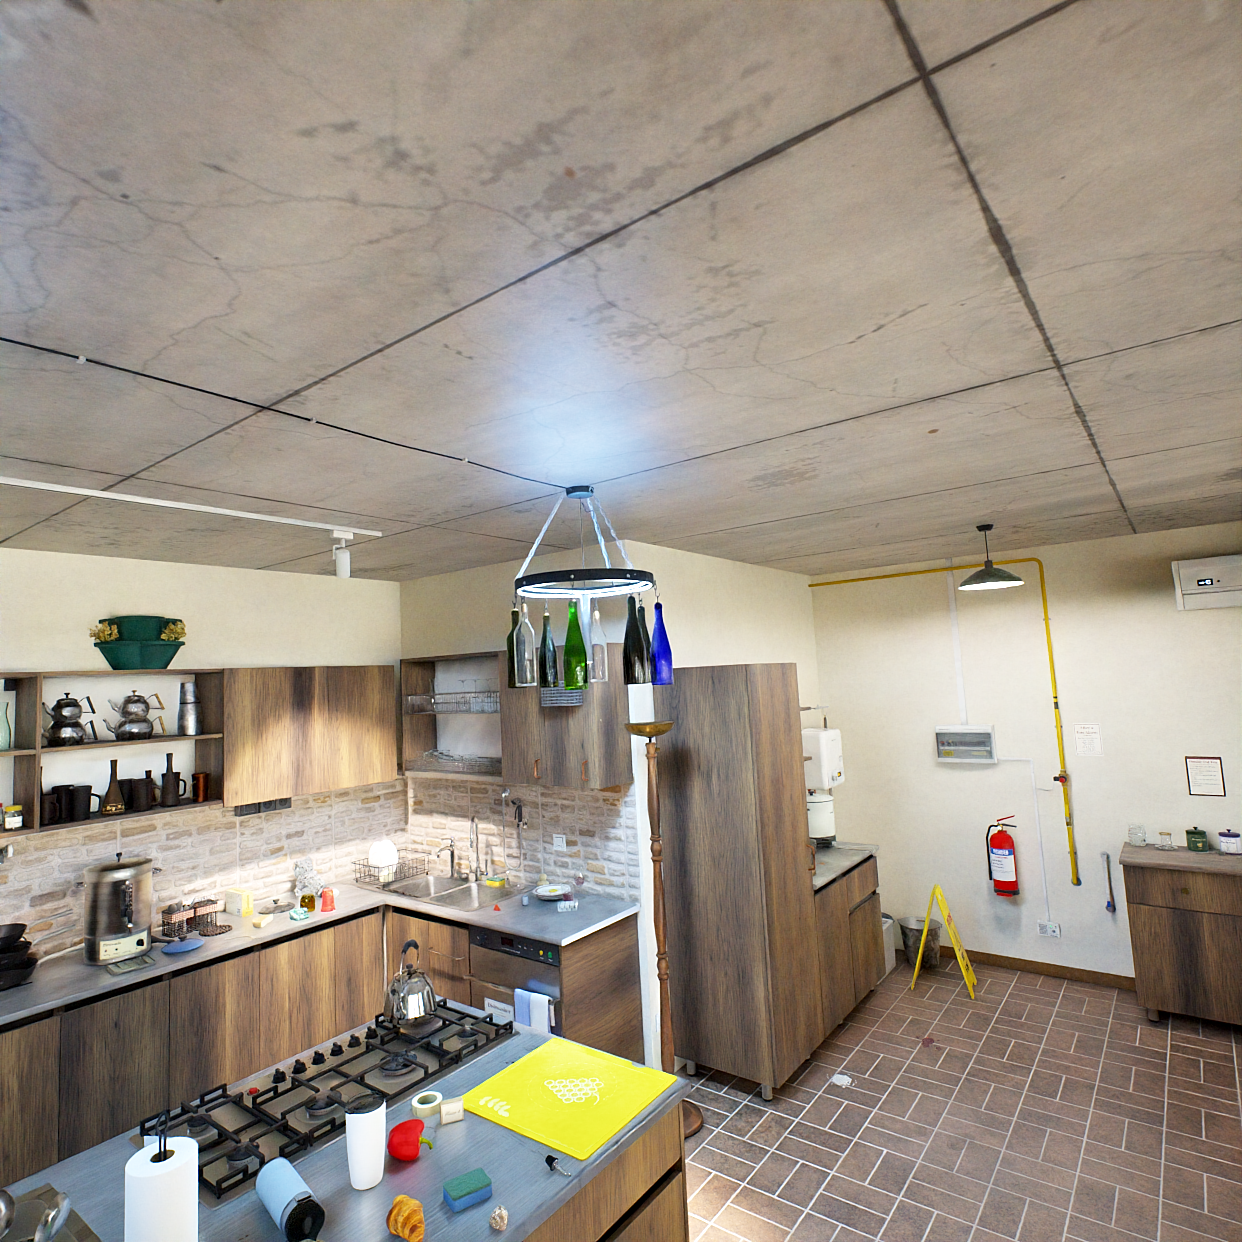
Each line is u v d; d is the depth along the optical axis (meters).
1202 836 4.349
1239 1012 3.942
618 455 2.521
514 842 4.453
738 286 1.455
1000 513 3.843
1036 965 4.937
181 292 1.380
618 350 1.713
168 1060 3.292
